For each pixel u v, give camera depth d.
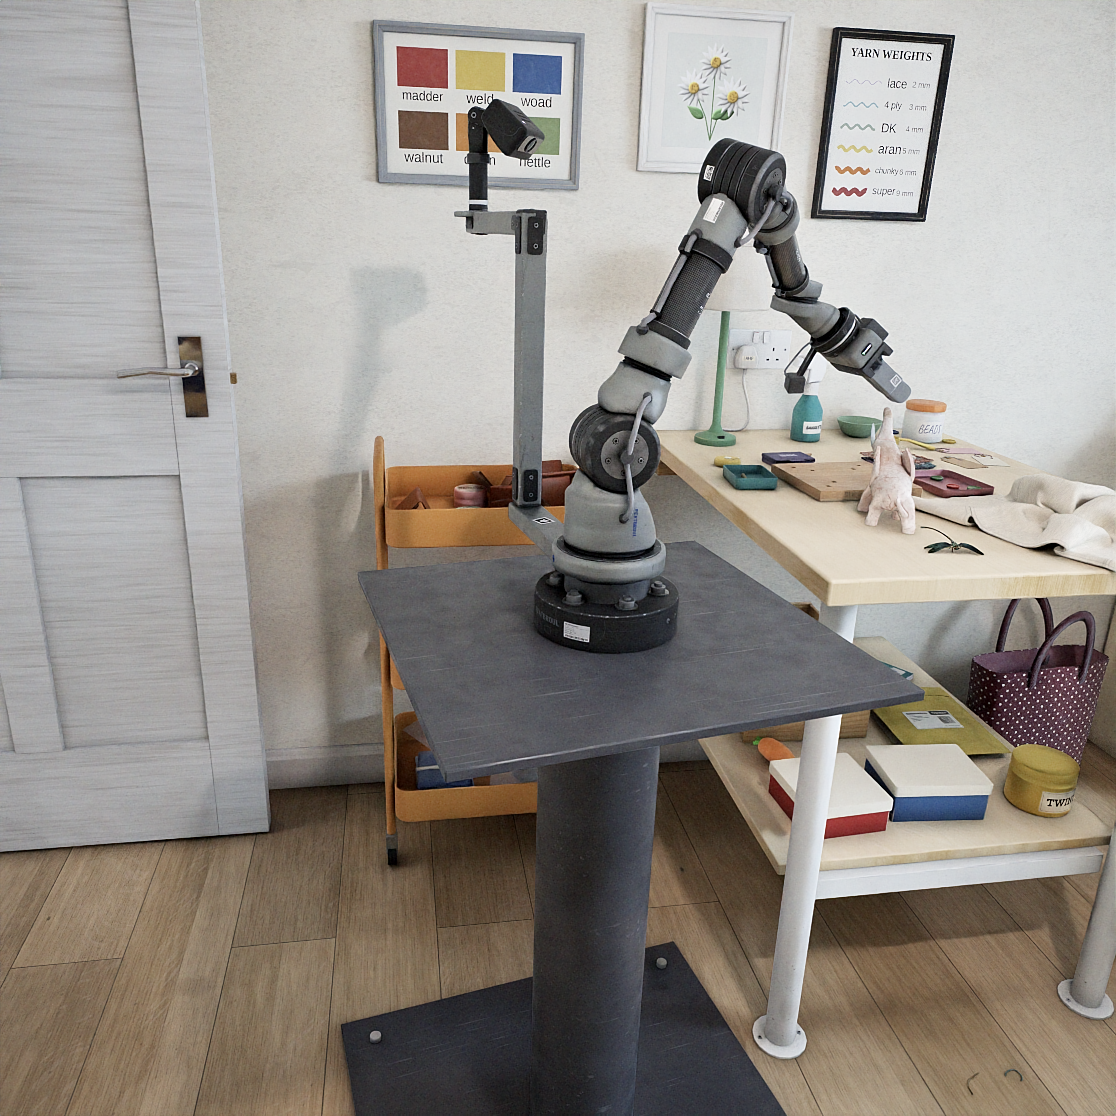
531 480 1.226
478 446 2.027
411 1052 1.497
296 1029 1.549
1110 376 2.226
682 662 1.008
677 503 2.150
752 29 1.826
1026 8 1.913
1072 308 2.151
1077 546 1.327
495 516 1.694
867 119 1.922
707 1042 1.531
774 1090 1.464
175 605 1.848
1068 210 2.071
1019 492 1.519
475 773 0.804
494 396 1.997
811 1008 1.622
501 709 0.898
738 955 1.736
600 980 1.185
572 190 1.884
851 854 1.519
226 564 1.824
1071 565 1.276
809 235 1.994
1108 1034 1.586
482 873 1.937
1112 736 2.444
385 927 1.780
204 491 1.770
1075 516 1.328
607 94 1.835
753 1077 1.470
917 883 1.525
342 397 1.945
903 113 1.930
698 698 0.931
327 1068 1.480
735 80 1.854
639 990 1.243
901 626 2.363
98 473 1.727
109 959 1.684
